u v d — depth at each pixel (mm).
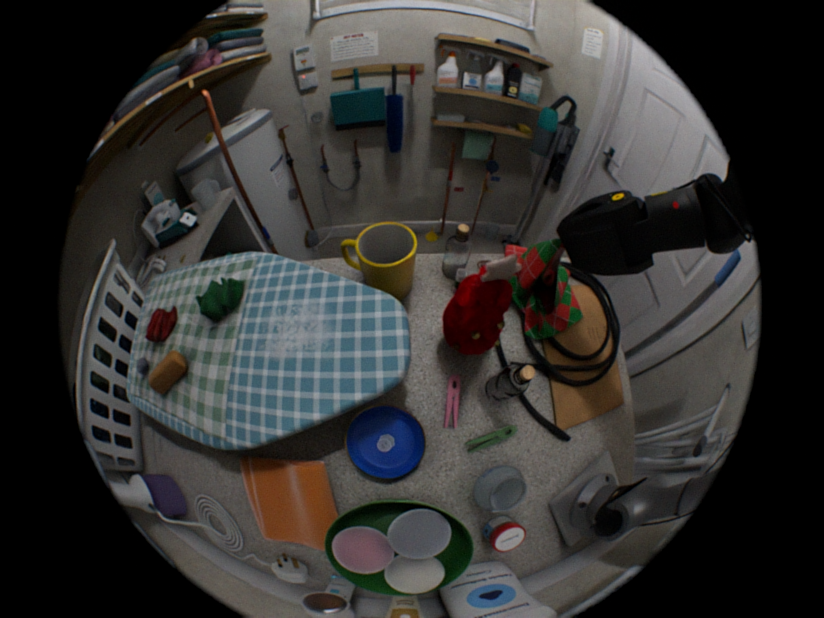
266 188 784
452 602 87
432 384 316
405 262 298
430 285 391
